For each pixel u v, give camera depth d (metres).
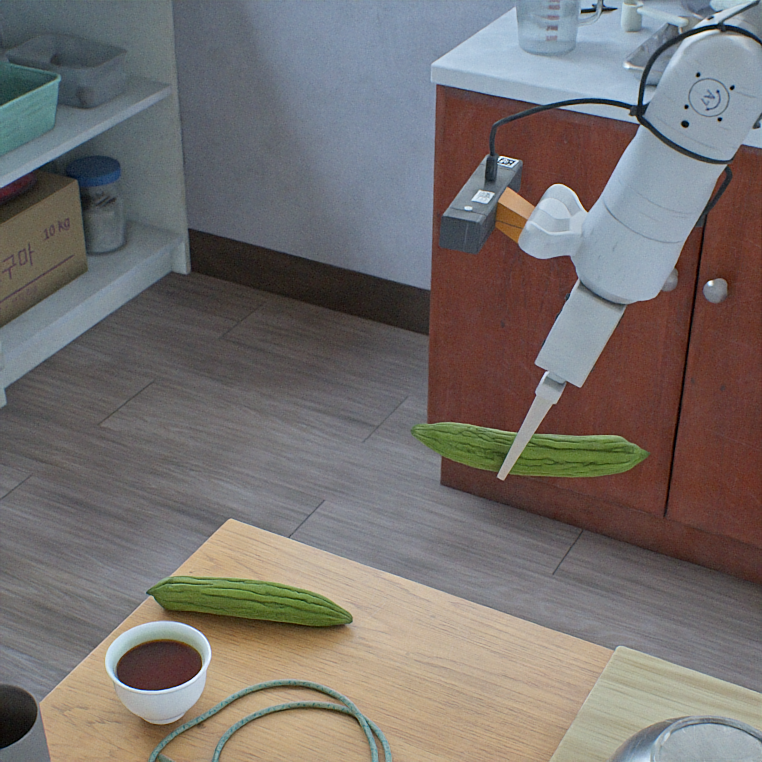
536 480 2.543
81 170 3.095
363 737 1.282
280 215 3.135
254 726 1.291
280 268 3.196
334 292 3.158
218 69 3.030
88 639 2.302
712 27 0.991
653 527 2.474
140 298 3.218
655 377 2.248
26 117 2.773
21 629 2.320
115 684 1.264
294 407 2.861
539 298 2.279
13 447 2.738
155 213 3.268
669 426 2.280
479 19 2.701
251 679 1.340
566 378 1.152
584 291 1.112
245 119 3.058
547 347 1.144
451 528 2.547
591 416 2.338
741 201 2.047
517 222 1.121
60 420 2.815
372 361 3.008
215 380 2.940
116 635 1.388
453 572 2.448
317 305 3.197
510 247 2.260
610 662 1.324
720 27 0.991
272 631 1.395
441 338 2.405
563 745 1.238
